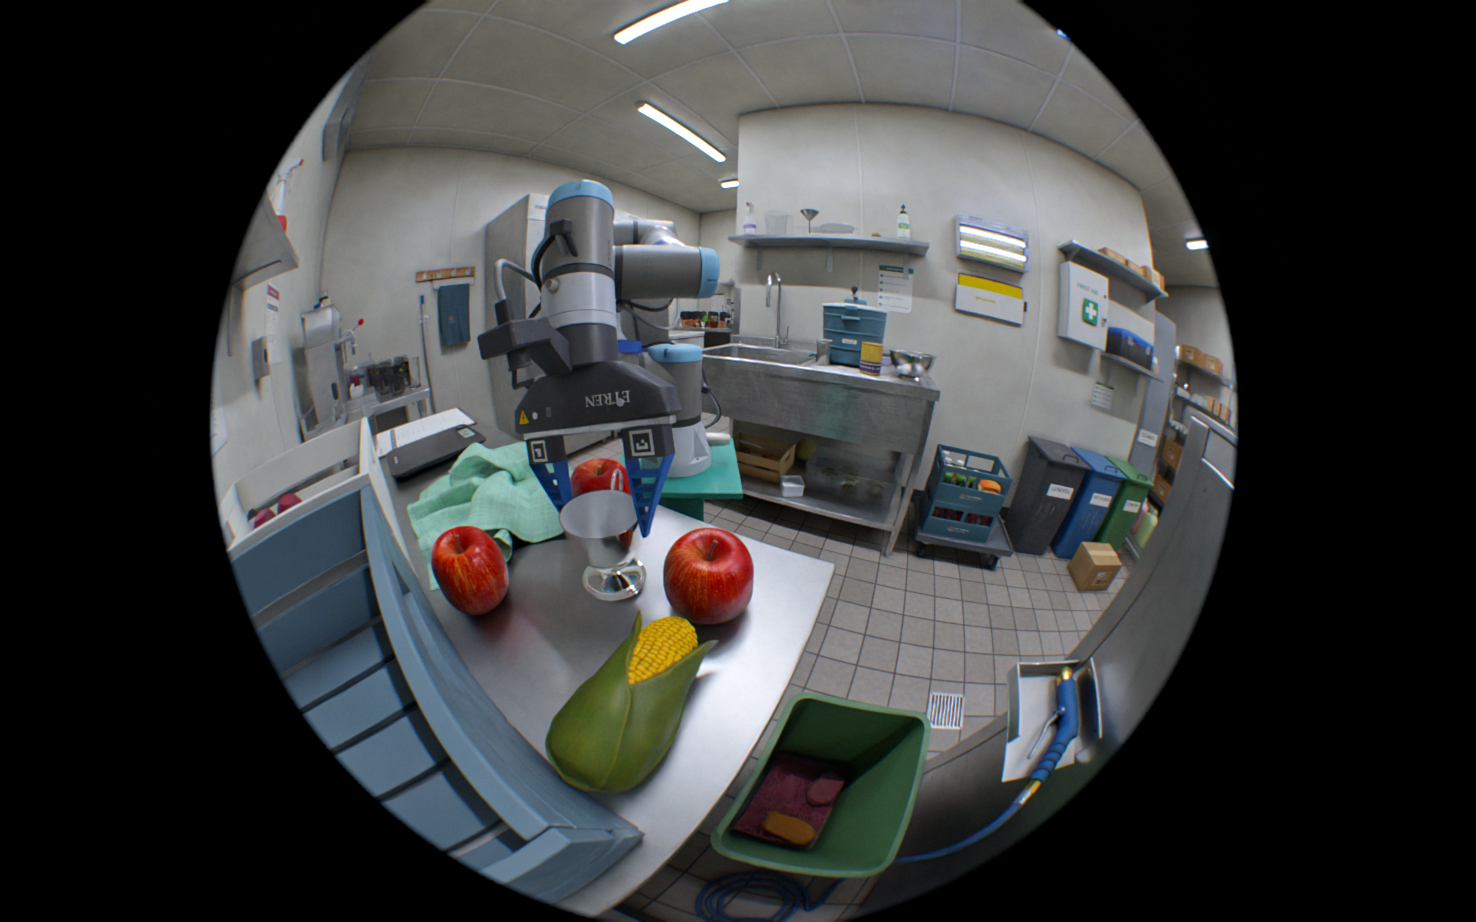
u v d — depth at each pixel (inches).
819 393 55.00
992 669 26.80
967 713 21.62
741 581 8.36
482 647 6.43
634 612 9.26
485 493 12.68
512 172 71.20
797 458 84.28
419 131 30.31
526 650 6.92
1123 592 5.22
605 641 7.96
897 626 40.68
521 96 38.88
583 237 8.14
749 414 62.85
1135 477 28.06
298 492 5.69
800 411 57.65
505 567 8.66
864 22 19.64
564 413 8.99
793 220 70.86
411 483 14.06
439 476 15.52
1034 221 39.85
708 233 174.18
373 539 3.79
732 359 60.95
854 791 14.24
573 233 7.99
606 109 56.60
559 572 10.49
